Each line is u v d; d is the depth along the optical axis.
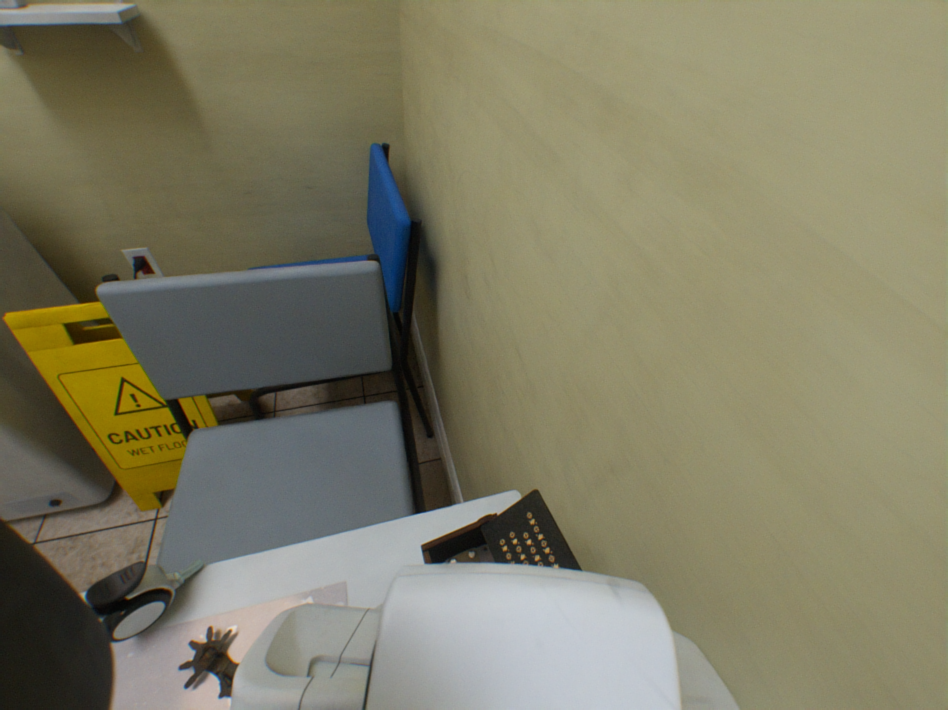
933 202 0.108
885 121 0.115
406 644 0.077
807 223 0.143
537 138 0.339
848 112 0.124
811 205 0.140
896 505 0.127
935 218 0.108
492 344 0.567
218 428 0.799
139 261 1.118
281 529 0.677
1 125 0.826
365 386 1.466
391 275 0.859
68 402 0.871
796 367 0.155
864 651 0.142
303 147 1.053
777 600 0.177
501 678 0.074
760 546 0.182
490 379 0.606
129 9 0.723
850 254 0.131
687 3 0.175
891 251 0.120
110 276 0.591
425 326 1.278
